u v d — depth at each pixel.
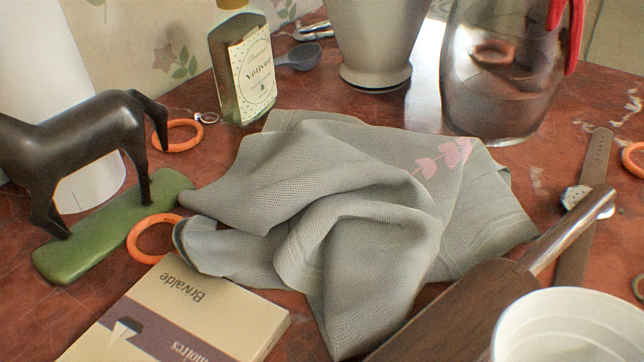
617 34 1.467
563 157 0.469
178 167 0.491
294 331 0.354
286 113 0.509
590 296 0.235
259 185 0.433
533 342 0.252
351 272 0.353
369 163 0.400
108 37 0.539
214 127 0.536
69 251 0.406
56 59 0.377
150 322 0.348
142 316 0.352
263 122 0.537
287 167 0.438
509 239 0.386
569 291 0.236
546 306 0.240
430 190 0.415
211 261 0.379
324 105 0.554
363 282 0.341
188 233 0.405
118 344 0.337
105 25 0.531
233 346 0.331
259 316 0.347
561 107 0.526
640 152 0.468
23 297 0.389
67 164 0.361
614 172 0.451
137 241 0.424
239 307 0.353
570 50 0.420
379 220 0.372
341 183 0.392
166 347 0.334
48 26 0.365
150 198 0.437
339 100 0.559
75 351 0.335
